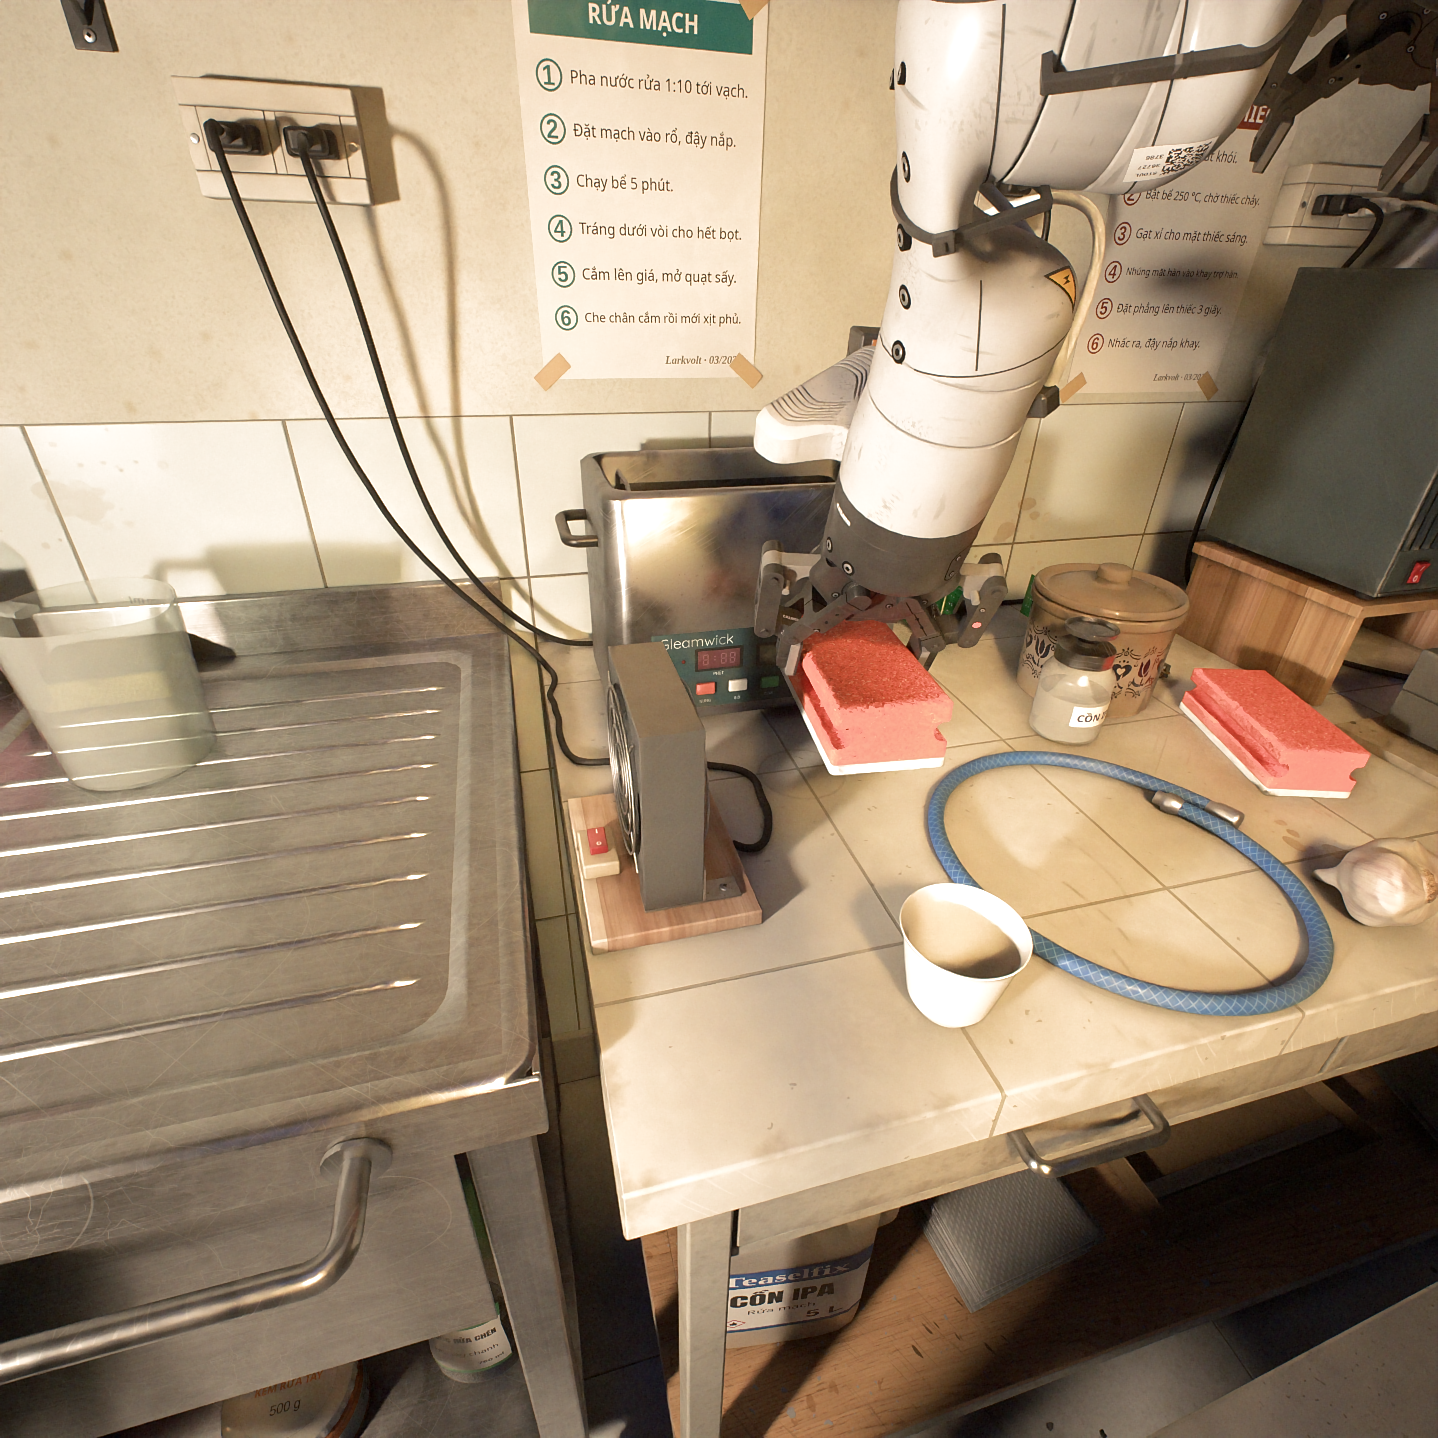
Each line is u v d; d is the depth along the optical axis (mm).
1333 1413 359
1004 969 422
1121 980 444
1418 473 656
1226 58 187
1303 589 753
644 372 747
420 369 696
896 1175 495
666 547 601
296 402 683
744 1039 418
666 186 676
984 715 733
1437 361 633
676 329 736
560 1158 951
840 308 768
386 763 617
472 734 646
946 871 533
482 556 793
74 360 628
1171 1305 855
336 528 742
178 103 548
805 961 466
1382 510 686
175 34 552
